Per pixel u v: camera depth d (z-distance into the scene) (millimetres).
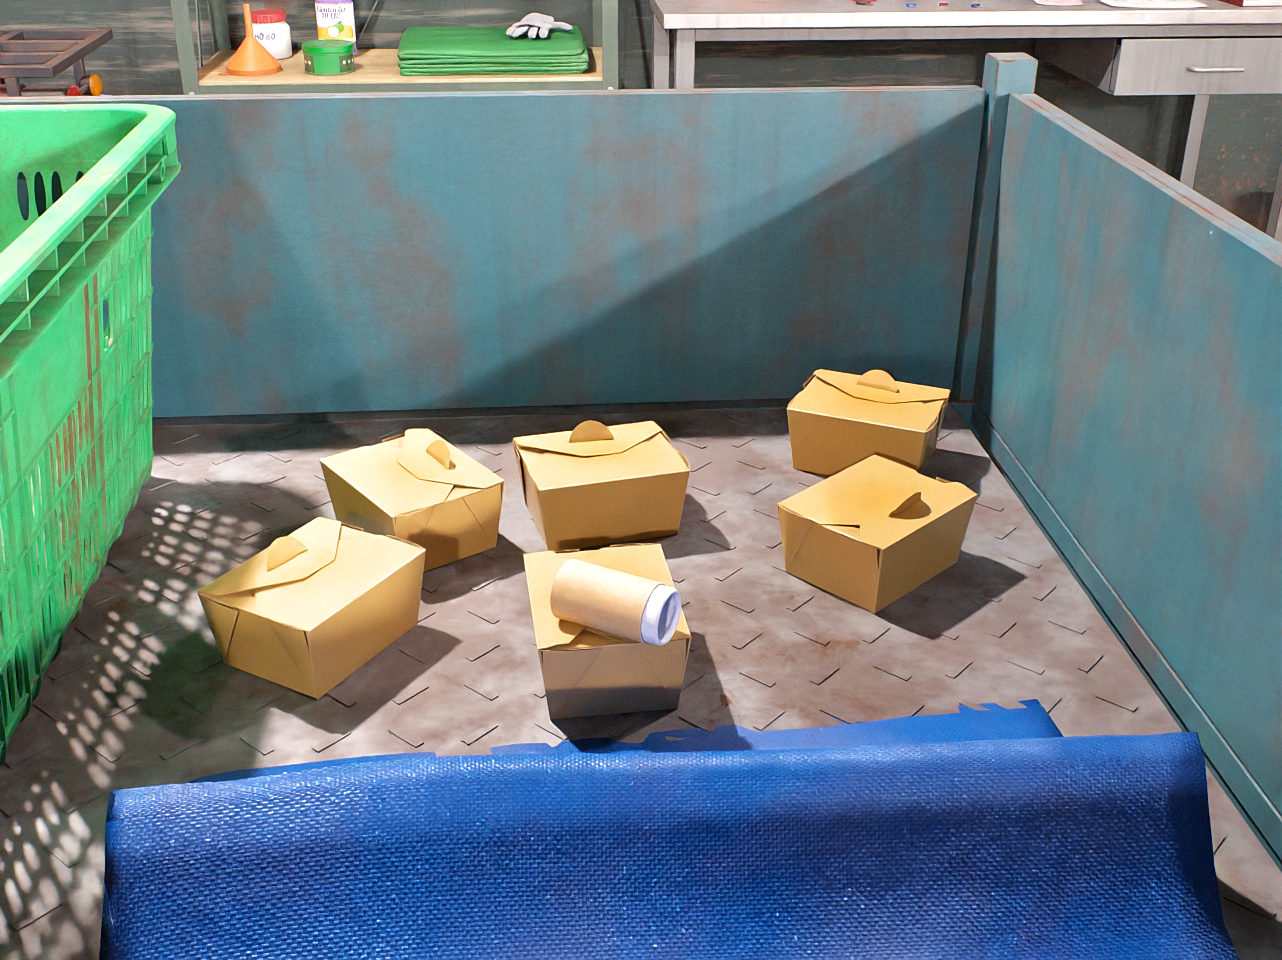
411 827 717
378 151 1308
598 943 709
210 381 1396
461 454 1195
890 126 1340
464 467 1172
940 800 750
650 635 917
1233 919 802
